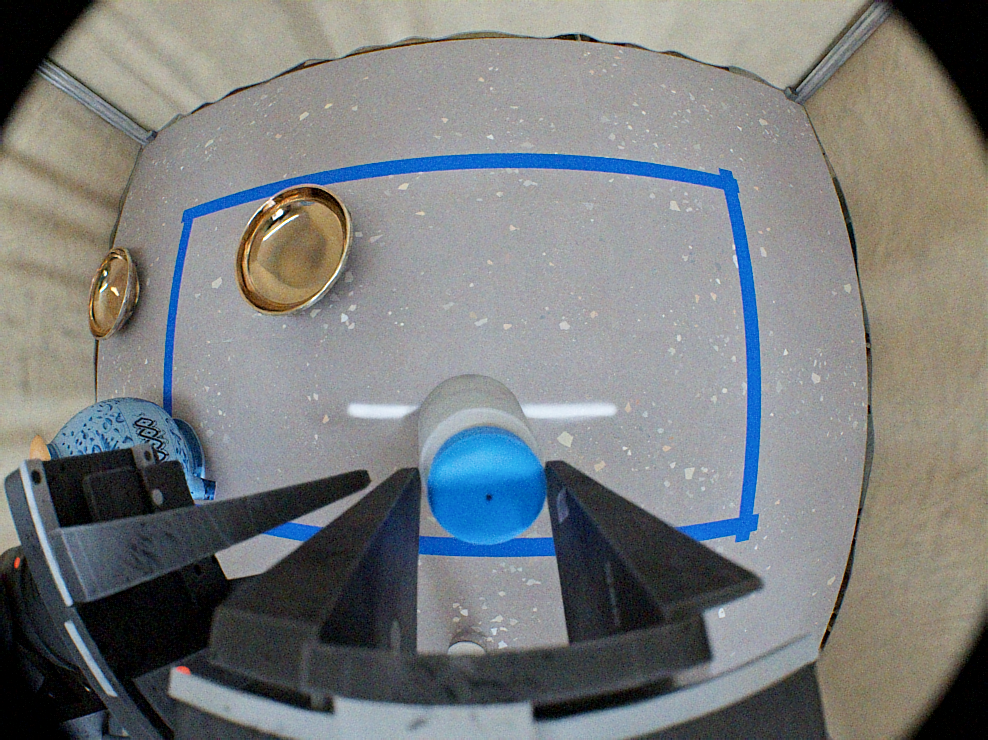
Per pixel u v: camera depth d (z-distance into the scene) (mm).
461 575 368
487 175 379
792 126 364
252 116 398
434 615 368
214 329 388
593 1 310
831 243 358
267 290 363
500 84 382
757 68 352
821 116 331
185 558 66
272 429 381
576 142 376
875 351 340
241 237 336
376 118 387
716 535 357
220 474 383
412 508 118
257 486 380
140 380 394
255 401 383
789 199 363
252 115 398
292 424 380
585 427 368
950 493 182
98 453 75
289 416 380
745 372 361
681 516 360
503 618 365
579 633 85
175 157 405
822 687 290
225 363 386
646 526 71
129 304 361
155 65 262
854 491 347
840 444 351
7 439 196
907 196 226
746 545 355
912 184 209
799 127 364
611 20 332
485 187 378
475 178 379
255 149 395
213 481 367
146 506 83
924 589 181
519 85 381
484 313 375
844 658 279
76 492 59
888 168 244
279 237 368
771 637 347
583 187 374
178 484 102
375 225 382
